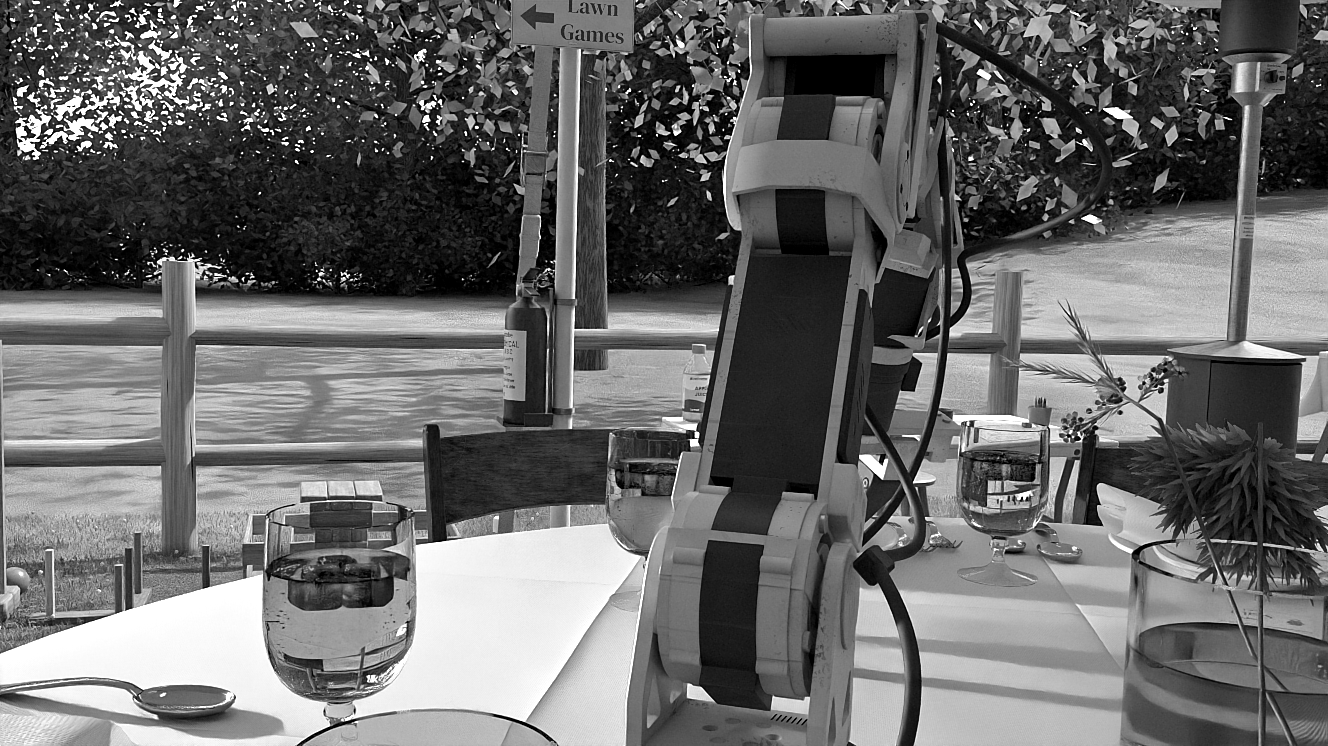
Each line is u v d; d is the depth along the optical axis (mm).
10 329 4112
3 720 601
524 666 872
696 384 3877
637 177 30500
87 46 31000
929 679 870
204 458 4303
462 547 1215
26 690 777
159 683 817
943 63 659
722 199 29541
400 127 28108
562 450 1944
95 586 3884
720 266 31479
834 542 510
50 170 28394
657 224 28764
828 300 559
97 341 4201
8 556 4179
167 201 25038
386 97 29720
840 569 492
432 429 1853
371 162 27577
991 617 1027
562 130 3130
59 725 587
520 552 1202
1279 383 4384
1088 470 1944
